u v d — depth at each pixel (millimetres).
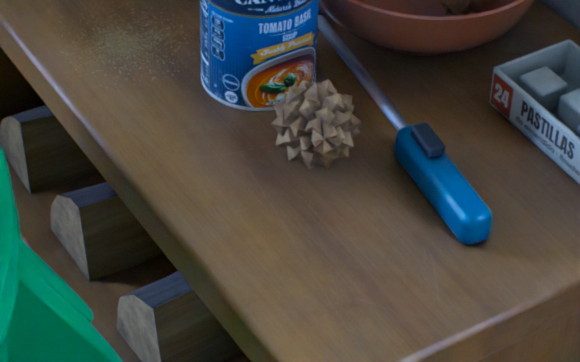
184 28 1234
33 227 1496
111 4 1257
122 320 1374
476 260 1041
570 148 1097
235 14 1103
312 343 980
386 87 1182
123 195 1118
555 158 1117
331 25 1242
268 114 1154
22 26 1231
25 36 1221
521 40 1234
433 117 1156
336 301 1009
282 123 1080
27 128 1491
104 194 1417
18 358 1004
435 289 1020
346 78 1189
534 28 1247
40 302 968
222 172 1103
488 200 1087
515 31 1243
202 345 1348
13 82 1584
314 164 1098
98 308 1416
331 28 1200
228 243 1048
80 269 1454
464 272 1032
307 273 1028
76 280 1443
